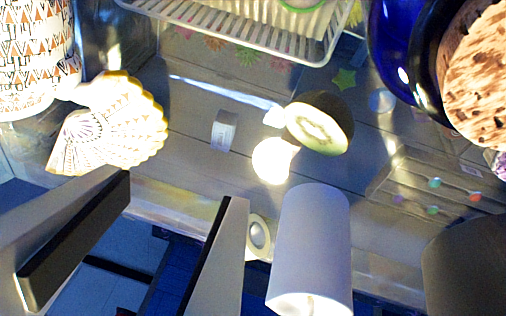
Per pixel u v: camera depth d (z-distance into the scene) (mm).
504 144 103
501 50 84
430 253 340
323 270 254
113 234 2603
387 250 498
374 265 458
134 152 334
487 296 249
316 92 232
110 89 243
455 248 305
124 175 70
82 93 250
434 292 308
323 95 228
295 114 241
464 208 461
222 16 351
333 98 227
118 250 2803
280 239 299
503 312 233
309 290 241
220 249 51
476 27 82
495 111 96
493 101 94
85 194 59
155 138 305
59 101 579
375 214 547
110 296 2777
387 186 464
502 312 233
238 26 344
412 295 455
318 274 251
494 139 102
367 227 521
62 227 54
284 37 349
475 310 250
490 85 91
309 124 239
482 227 298
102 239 2718
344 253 276
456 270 289
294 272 257
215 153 550
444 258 312
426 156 426
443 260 312
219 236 54
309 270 254
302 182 556
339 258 268
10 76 200
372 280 449
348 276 266
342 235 288
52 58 212
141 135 301
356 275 449
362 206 553
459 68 90
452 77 92
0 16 173
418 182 445
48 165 380
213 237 58
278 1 336
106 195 63
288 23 355
